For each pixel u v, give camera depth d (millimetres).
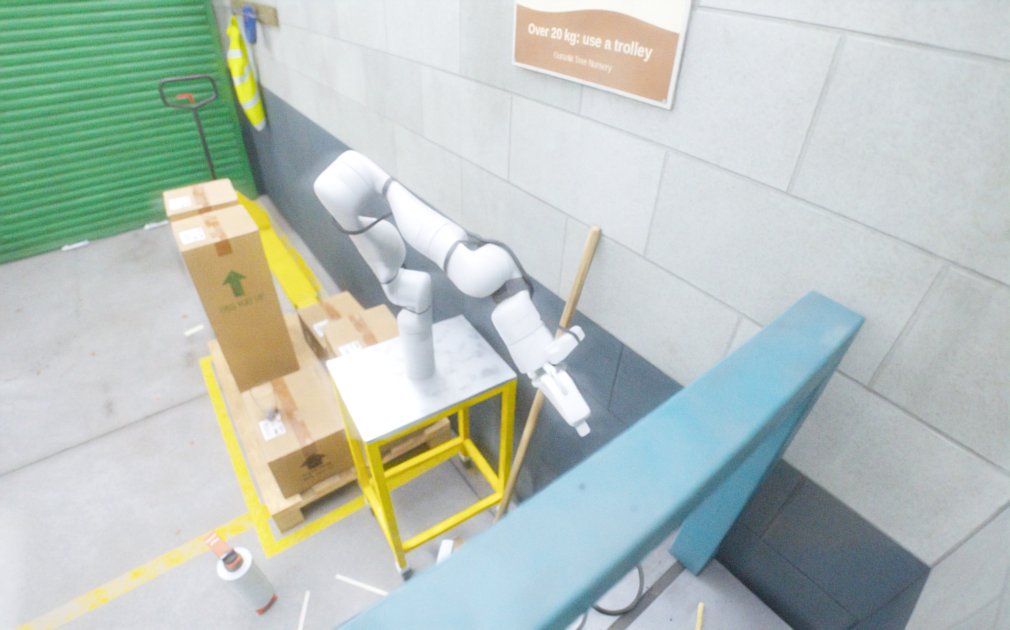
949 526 632
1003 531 527
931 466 630
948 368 577
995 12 431
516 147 1148
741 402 456
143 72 3192
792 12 585
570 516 353
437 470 2057
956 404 581
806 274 696
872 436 689
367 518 1851
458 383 1353
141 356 2485
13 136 2866
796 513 848
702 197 796
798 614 919
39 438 1998
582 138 968
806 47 588
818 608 873
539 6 916
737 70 672
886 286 610
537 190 1142
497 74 1108
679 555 965
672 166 822
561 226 1117
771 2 600
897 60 514
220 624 1482
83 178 3242
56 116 2974
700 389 469
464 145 1327
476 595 302
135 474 1906
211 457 2013
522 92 1062
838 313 589
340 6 1673
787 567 905
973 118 477
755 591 1000
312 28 1974
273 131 3218
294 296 2876
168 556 1646
